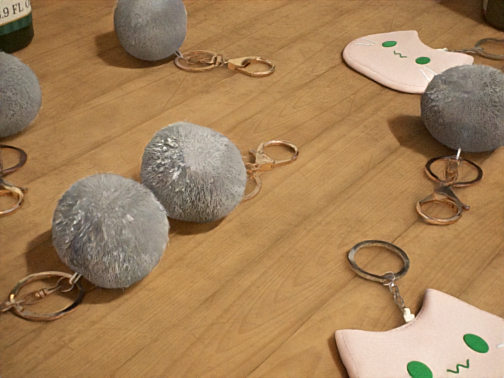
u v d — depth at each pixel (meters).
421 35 0.655
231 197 0.428
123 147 0.510
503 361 0.364
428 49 0.612
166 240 0.401
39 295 0.396
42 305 0.396
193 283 0.411
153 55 0.583
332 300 0.405
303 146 0.518
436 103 0.497
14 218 0.449
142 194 0.392
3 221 0.447
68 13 0.666
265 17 0.674
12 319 0.388
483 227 0.457
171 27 0.576
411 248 0.439
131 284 0.409
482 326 0.380
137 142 0.515
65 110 0.544
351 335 0.373
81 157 0.499
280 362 0.371
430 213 0.465
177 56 0.608
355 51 0.611
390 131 0.536
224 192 0.423
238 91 0.573
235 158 0.429
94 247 0.375
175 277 0.415
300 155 0.510
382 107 0.561
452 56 0.603
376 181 0.489
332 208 0.466
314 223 0.454
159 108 0.550
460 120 0.490
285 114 0.550
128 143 0.514
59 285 0.403
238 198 0.435
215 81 0.584
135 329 0.385
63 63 0.597
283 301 0.403
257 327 0.388
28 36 0.606
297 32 0.653
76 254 0.384
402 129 0.539
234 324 0.389
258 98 0.566
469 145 0.501
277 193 0.476
